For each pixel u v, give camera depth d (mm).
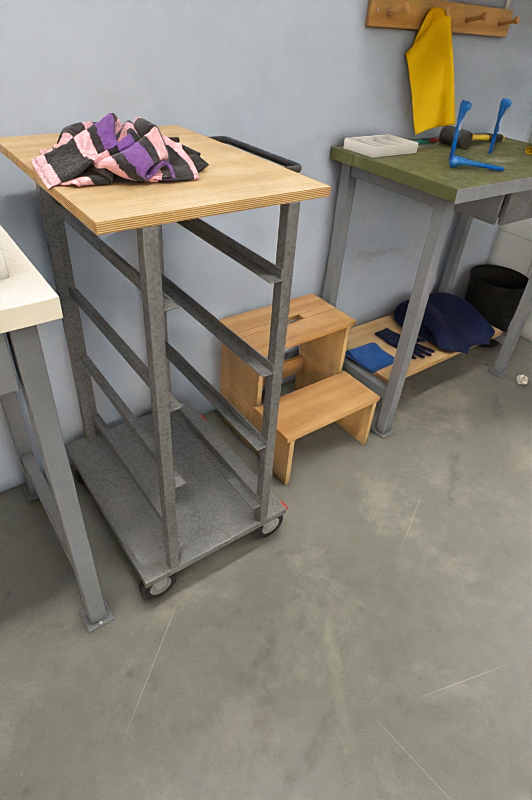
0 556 1387
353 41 1449
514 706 1159
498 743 1096
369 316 2217
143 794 988
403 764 1056
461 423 1971
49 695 1119
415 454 1816
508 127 2087
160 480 1042
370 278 2080
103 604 1228
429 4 1511
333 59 1443
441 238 1437
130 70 1152
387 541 1509
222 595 1339
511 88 1967
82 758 1029
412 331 1613
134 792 989
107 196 757
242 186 840
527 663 1241
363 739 1089
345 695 1160
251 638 1253
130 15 1093
